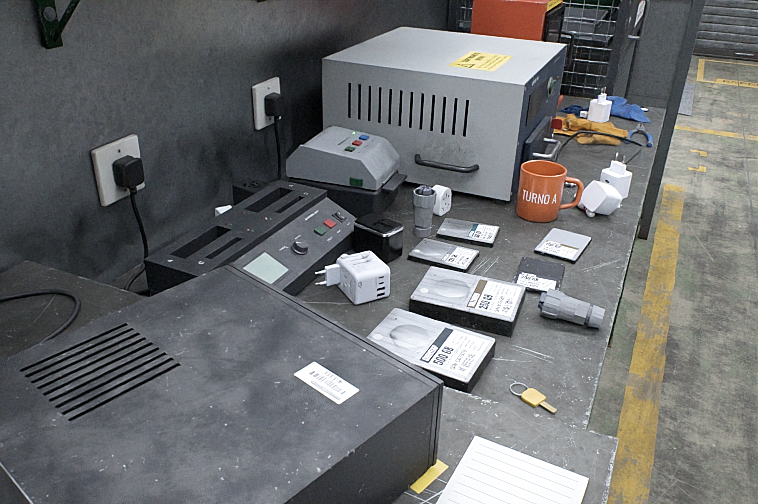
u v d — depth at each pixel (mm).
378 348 559
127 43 943
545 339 906
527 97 1218
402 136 1310
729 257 2841
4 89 785
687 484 1733
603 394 2038
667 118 2717
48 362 531
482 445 580
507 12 1649
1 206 816
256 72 1247
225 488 425
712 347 2266
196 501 415
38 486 422
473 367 807
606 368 2150
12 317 744
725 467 1789
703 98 5098
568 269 1078
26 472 432
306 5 1357
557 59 1425
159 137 1045
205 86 1121
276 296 625
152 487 424
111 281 1017
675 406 1998
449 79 1222
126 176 950
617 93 2320
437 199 1223
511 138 1221
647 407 1990
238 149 1248
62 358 536
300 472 438
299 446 458
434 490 545
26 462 439
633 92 2757
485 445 580
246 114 1247
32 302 772
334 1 1459
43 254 889
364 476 480
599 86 2801
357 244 1095
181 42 1044
